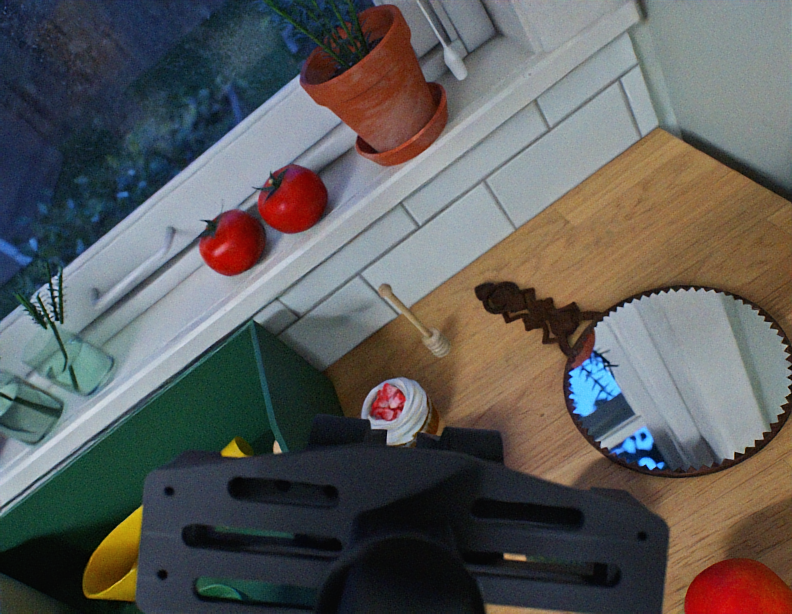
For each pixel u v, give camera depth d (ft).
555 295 1.836
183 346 1.924
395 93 1.643
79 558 2.259
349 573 0.440
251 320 1.885
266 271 1.878
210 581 1.904
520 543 0.561
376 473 0.563
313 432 0.696
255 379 2.015
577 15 1.668
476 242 2.070
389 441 1.704
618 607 0.559
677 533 1.285
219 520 0.567
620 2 1.681
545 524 0.608
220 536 0.623
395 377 2.002
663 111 2.012
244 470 0.566
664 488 1.351
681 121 2.024
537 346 1.763
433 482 0.562
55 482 2.008
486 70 1.856
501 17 1.819
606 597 0.560
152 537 0.569
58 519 2.110
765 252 1.545
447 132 1.772
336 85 1.579
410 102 1.688
